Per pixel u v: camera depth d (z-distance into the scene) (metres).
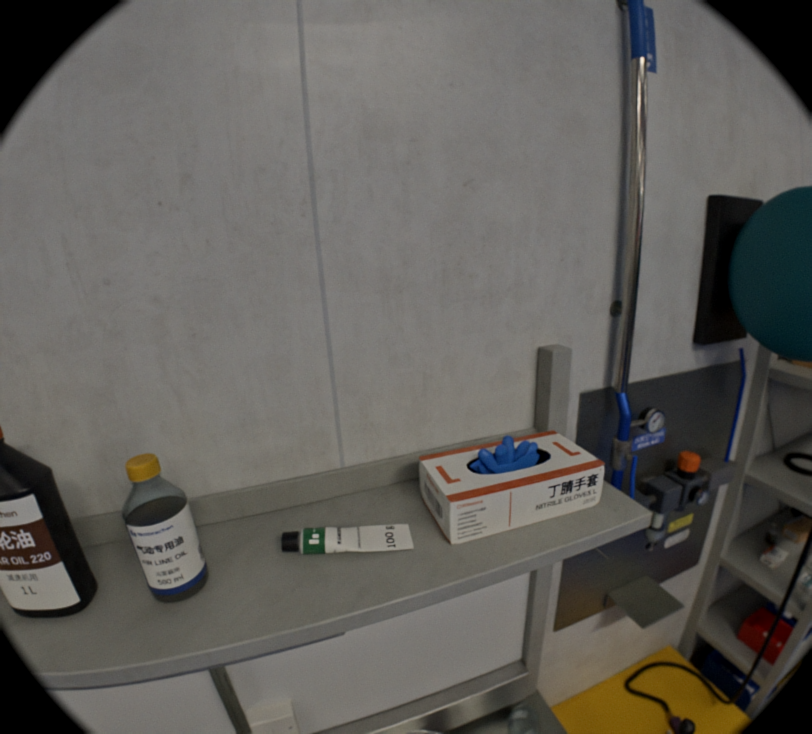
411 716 0.801
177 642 0.391
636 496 0.836
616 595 0.968
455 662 0.838
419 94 0.528
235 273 0.517
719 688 1.167
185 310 0.508
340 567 0.497
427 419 0.672
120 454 0.527
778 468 1.006
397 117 0.527
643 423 0.772
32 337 0.452
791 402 1.071
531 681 0.927
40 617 0.398
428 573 0.482
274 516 0.601
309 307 0.560
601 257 0.699
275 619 0.424
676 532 1.015
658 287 0.764
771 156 0.787
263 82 0.464
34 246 0.427
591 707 1.060
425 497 0.606
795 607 0.874
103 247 0.456
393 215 0.563
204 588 0.465
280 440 0.598
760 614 1.120
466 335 0.653
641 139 0.615
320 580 0.478
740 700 1.081
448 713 0.828
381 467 0.654
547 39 0.560
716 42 0.660
